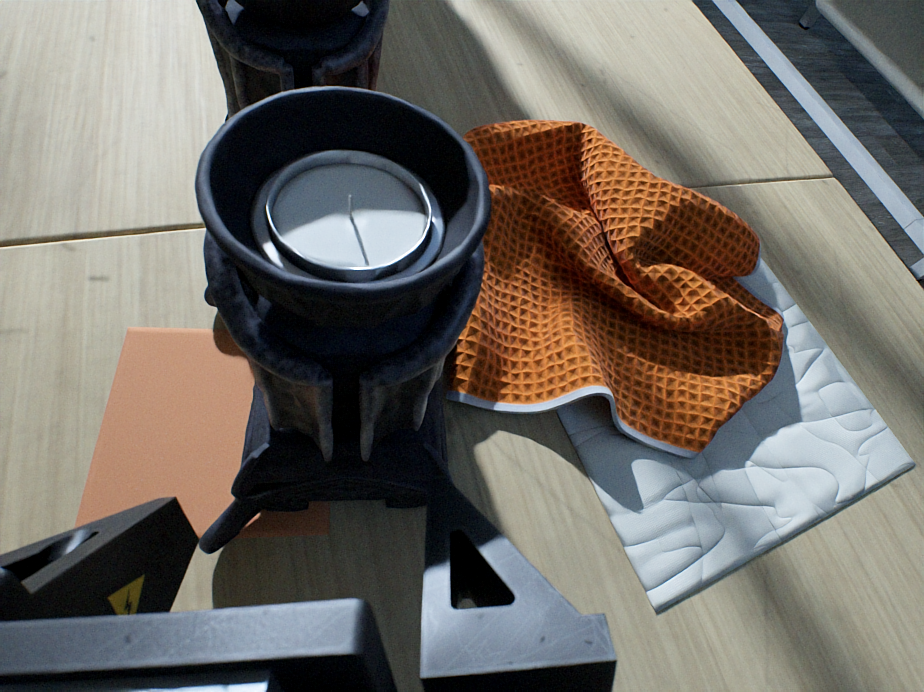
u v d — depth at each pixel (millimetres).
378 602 215
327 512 228
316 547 220
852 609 253
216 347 255
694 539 254
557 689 88
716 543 256
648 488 263
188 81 343
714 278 343
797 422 302
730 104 463
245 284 129
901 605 259
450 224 130
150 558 110
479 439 259
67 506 209
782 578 254
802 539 267
